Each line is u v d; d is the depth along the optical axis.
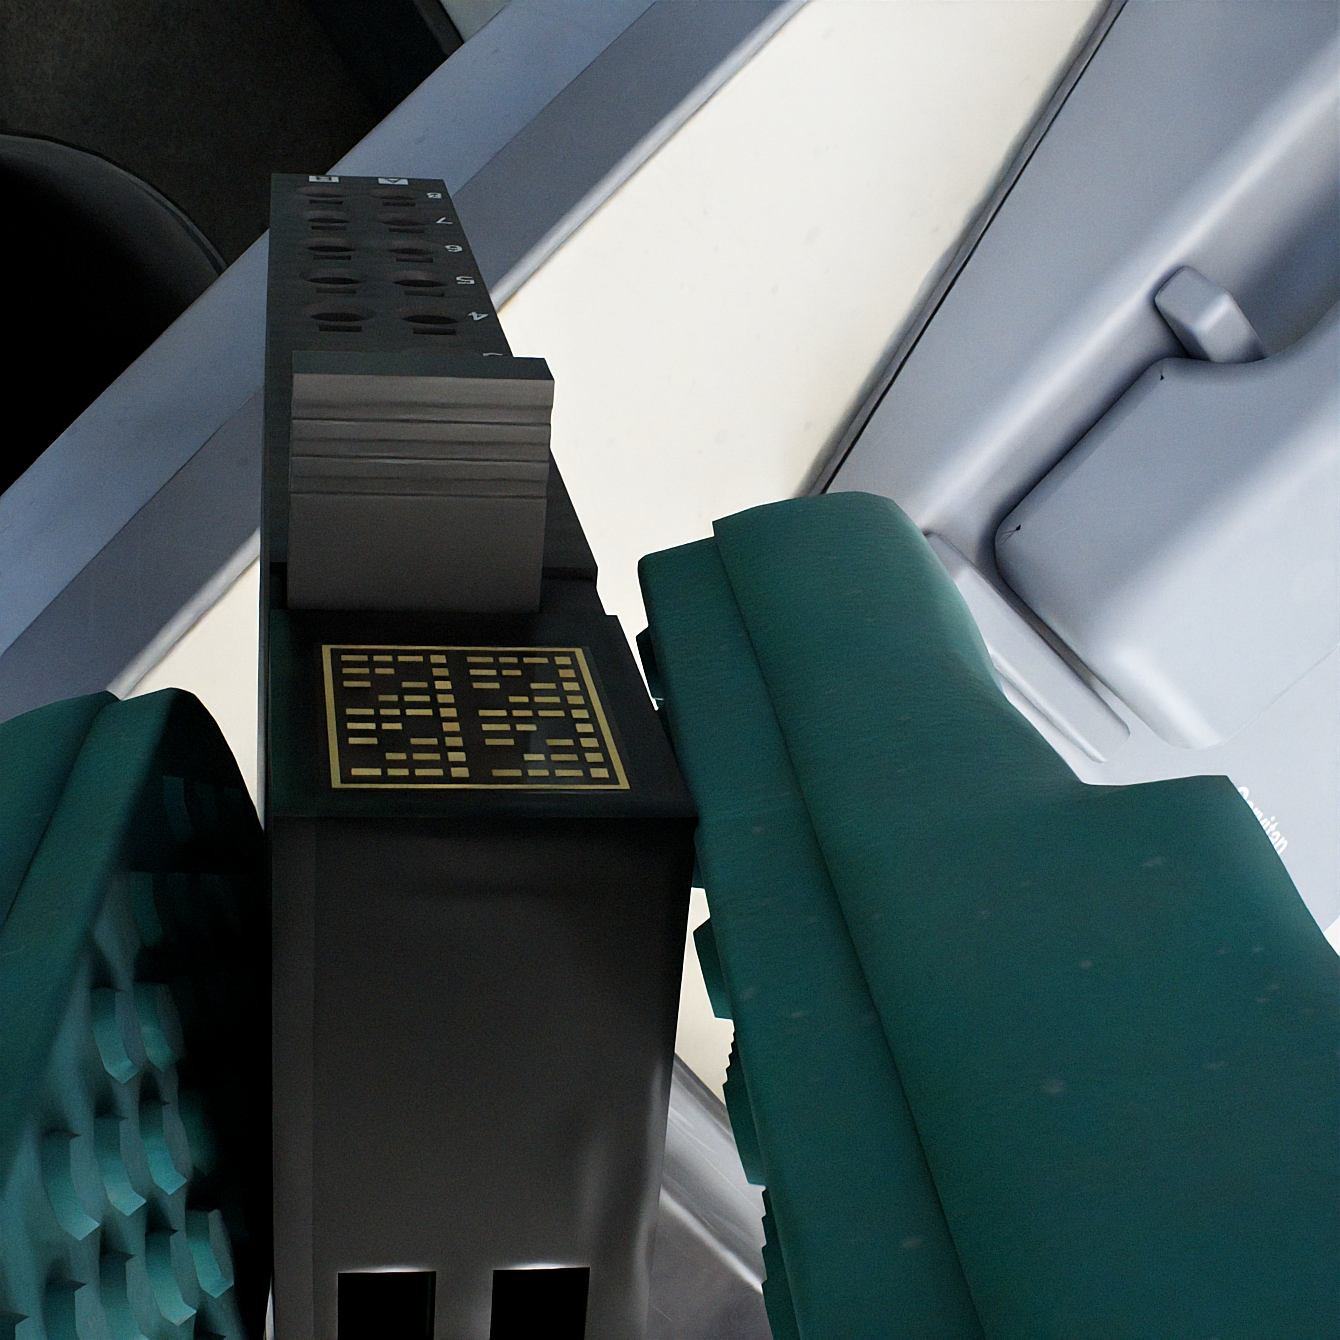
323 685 0.068
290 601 0.075
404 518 0.074
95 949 0.066
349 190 0.144
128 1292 0.058
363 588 0.075
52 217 0.815
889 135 0.302
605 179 0.274
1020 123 0.320
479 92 0.325
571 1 0.331
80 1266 0.056
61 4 0.985
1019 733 0.062
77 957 0.065
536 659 0.071
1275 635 0.301
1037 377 0.299
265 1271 0.075
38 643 0.262
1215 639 0.295
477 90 0.326
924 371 0.309
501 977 0.063
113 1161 0.061
